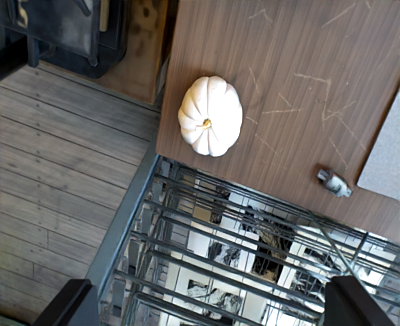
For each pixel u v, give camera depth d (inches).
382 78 20.87
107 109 65.93
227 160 25.04
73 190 75.83
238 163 24.99
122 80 34.23
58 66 32.03
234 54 21.77
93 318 3.67
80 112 67.22
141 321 90.71
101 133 68.47
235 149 24.56
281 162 24.37
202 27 21.41
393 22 19.51
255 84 22.34
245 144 24.26
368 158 22.90
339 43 20.45
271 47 21.21
